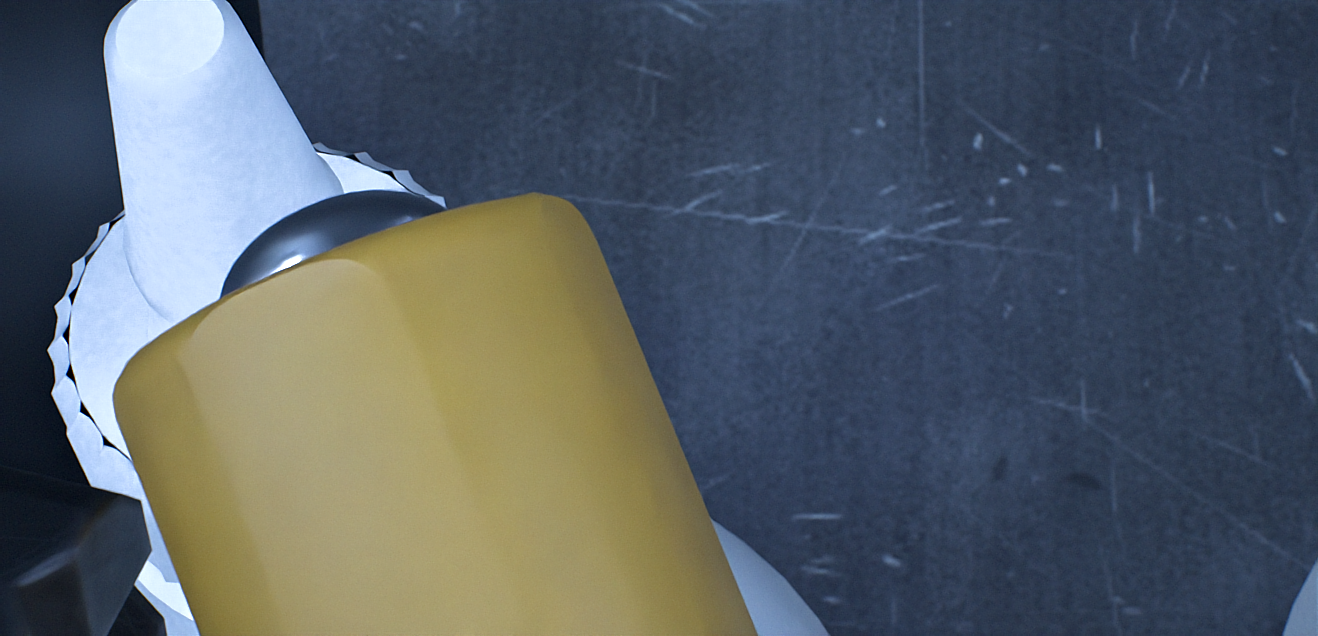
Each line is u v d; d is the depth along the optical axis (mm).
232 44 211
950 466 521
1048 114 552
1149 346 529
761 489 521
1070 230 541
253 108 215
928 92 556
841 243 542
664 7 568
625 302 539
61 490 144
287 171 221
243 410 134
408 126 559
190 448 135
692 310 538
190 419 135
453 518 132
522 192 551
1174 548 512
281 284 133
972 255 540
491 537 131
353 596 132
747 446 525
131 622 150
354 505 132
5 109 355
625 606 133
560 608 131
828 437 525
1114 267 537
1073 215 542
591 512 133
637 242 545
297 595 133
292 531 133
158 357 135
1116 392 526
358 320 133
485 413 132
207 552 135
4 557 140
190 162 215
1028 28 561
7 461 373
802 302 537
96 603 144
